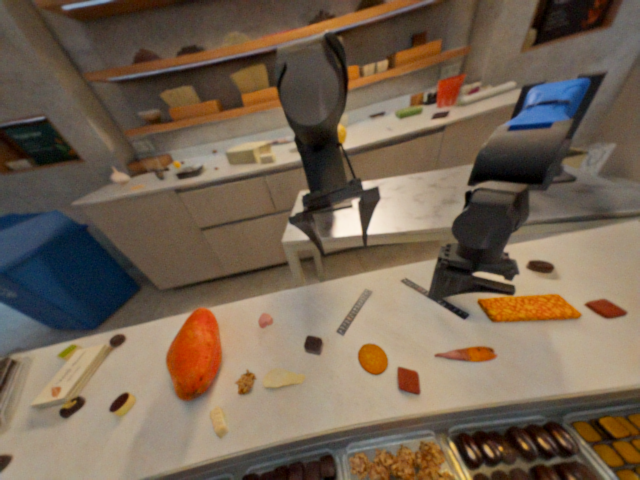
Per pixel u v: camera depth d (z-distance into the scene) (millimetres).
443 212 666
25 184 1916
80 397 423
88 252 1766
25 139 1807
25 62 1516
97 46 1668
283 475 375
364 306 461
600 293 407
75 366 466
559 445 354
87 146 1795
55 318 1748
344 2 1657
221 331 483
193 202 1502
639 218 546
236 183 1454
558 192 638
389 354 378
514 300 405
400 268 529
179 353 362
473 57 1866
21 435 405
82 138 1763
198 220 1583
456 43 1882
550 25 1745
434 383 337
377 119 1908
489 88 1657
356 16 1468
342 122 1904
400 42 1813
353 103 1997
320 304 487
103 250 1853
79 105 1672
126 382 438
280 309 497
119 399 395
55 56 1606
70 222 1677
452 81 1575
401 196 798
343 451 407
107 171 1906
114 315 1909
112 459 348
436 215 661
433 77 1970
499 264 351
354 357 384
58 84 1584
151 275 1829
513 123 321
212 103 1688
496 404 311
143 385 426
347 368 372
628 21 1741
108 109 1884
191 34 1666
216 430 330
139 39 1662
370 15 1474
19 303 1655
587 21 1751
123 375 451
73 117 1688
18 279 1454
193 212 1544
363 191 253
